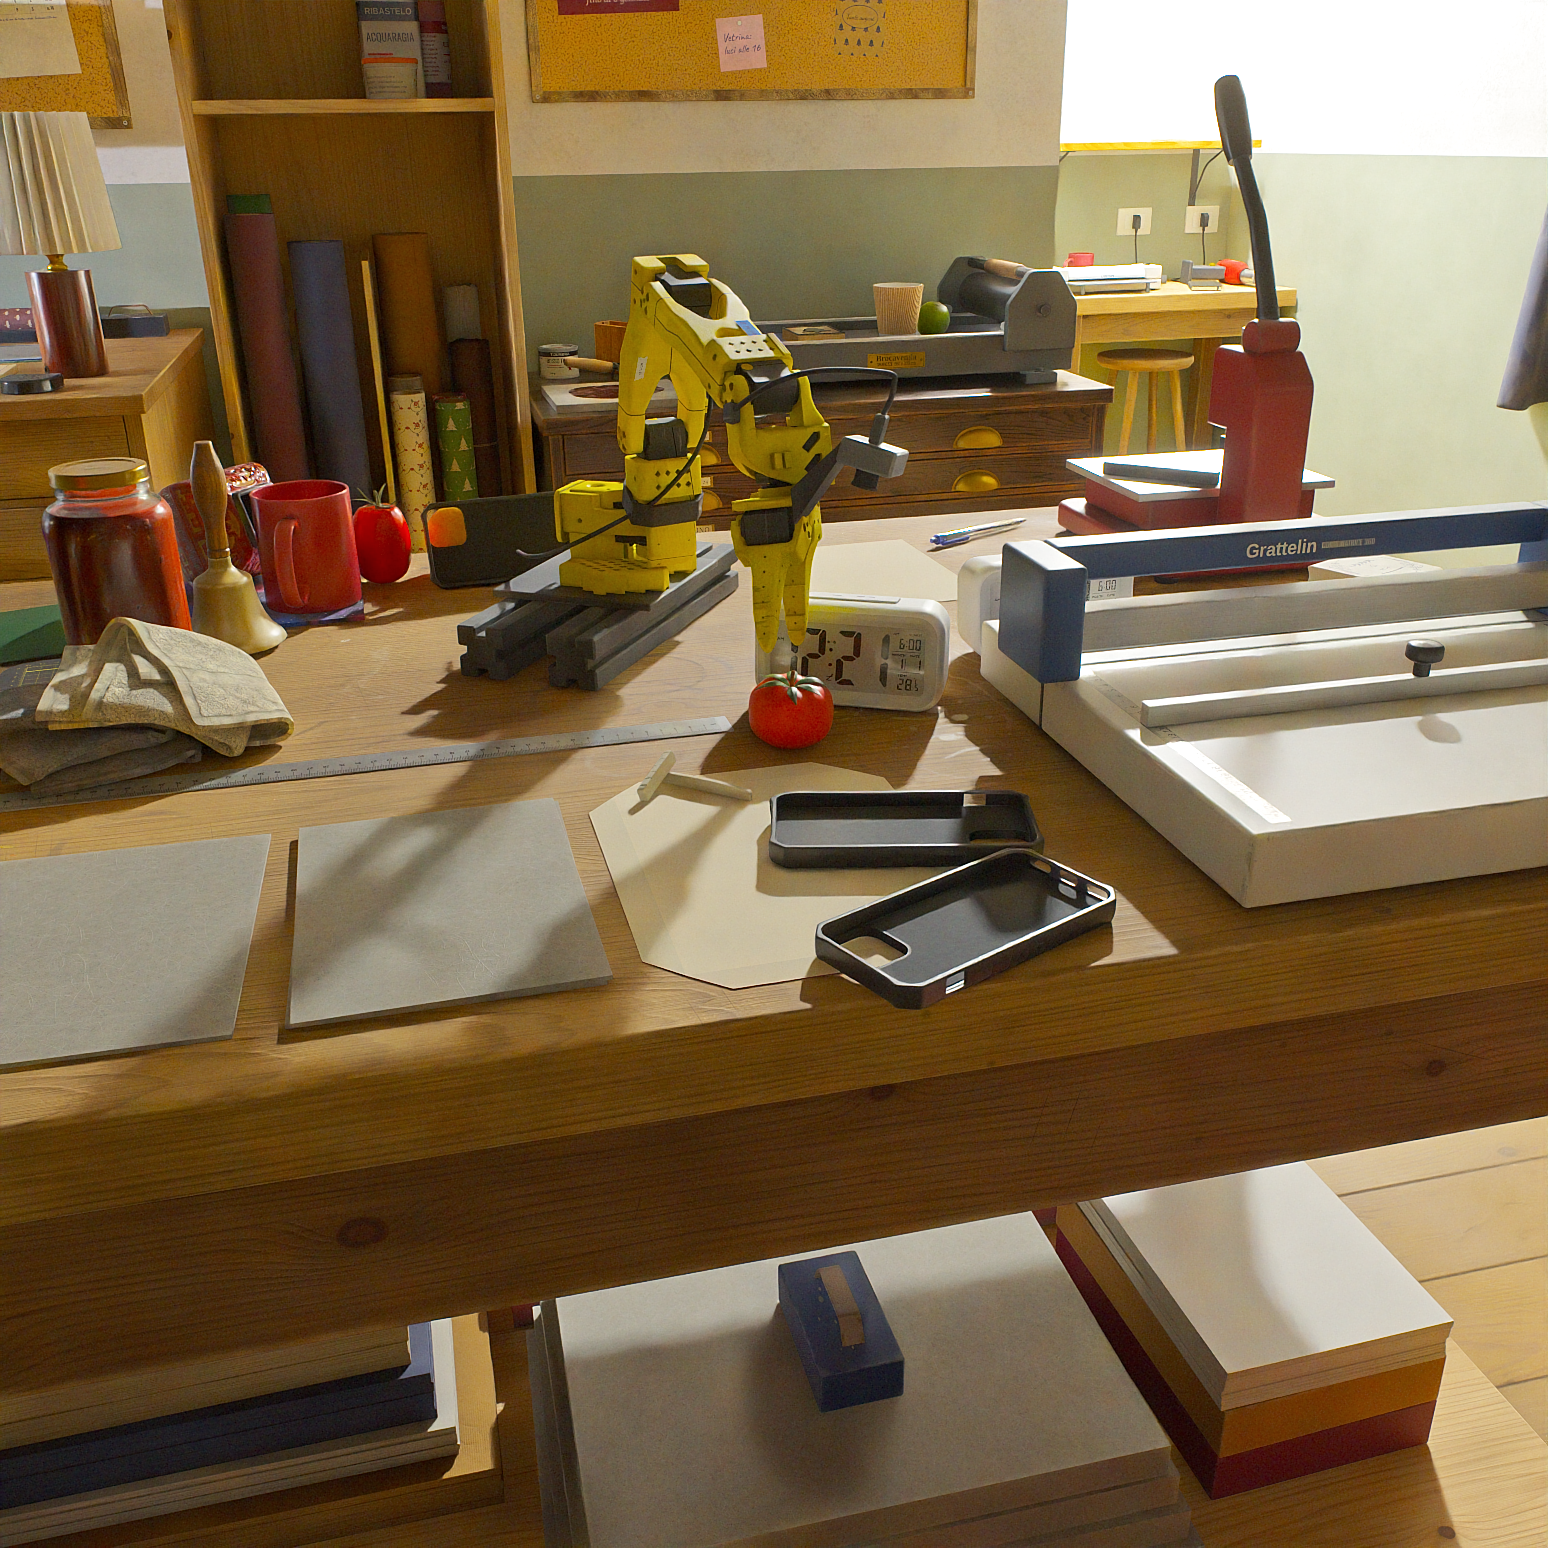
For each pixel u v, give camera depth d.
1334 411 4.413
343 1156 0.655
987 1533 1.111
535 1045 0.662
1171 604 0.959
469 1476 1.210
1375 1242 1.300
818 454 0.956
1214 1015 0.746
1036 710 0.984
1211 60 4.645
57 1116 0.618
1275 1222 1.326
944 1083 0.782
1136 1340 1.321
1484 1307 1.706
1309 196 4.419
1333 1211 1.338
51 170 2.283
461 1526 1.209
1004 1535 1.116
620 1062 0.671
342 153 3.005
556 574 1.201
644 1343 1.230
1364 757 0.824
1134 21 4.543
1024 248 3.432
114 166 2.929
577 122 3.101
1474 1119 0.891
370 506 1.322
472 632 1.097
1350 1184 1.908
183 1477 1.173
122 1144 0.627
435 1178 0.728
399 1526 1.210
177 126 2.929
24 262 2.955
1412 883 0.771
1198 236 4.853
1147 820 0.844
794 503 0.922
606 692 1.081
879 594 1.298
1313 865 0.750
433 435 3.049
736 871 0.814
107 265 2.992
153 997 0.699
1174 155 4.731
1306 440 1.292
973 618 1.117
